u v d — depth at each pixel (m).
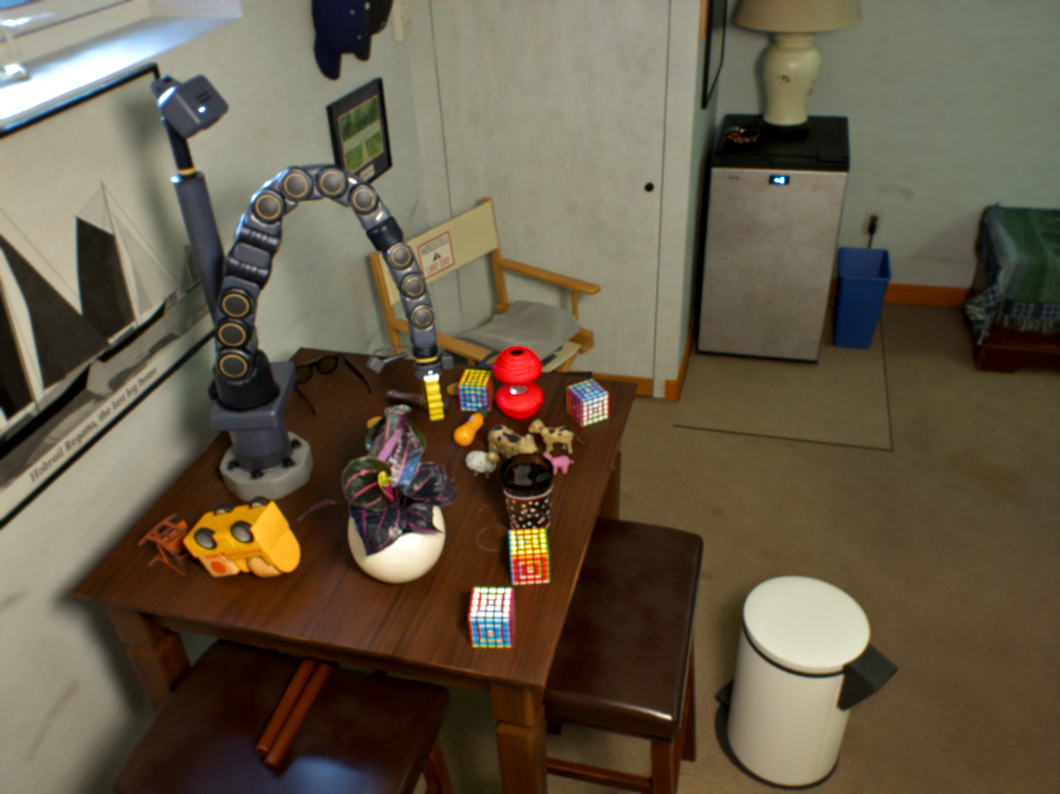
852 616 1.947
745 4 3.130
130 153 1.751
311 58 2.385
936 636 2.434
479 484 1.685
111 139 1.698
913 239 3.803
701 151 3.258
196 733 1.461
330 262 2.607
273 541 1.454
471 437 1.771
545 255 3.247
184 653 1.679
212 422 1.601
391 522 1.386
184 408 2.022
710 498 2.948
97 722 1.860
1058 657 2.356
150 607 1.470
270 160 2.248
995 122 3.473
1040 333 3.340
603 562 1.734
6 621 1.597
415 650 1.365
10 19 1.754
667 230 3.067
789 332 3.482
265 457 1.662
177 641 1.652
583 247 3.188
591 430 1.808
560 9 2.768
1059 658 2.353
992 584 2.576
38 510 1.641
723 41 3.438
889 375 3.489
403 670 1.456
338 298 2.679
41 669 1.692
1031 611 2.487
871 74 3.498
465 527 1.587
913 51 3.415
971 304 3.276
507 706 1.397
